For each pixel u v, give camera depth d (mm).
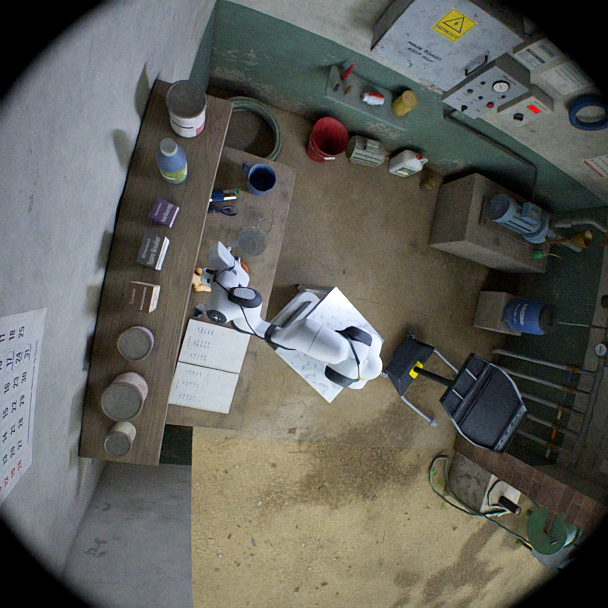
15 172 339
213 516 2331
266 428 2396
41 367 533
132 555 866
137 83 691
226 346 1399
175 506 1150
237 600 2459
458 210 2402
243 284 1193
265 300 1445
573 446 2245
